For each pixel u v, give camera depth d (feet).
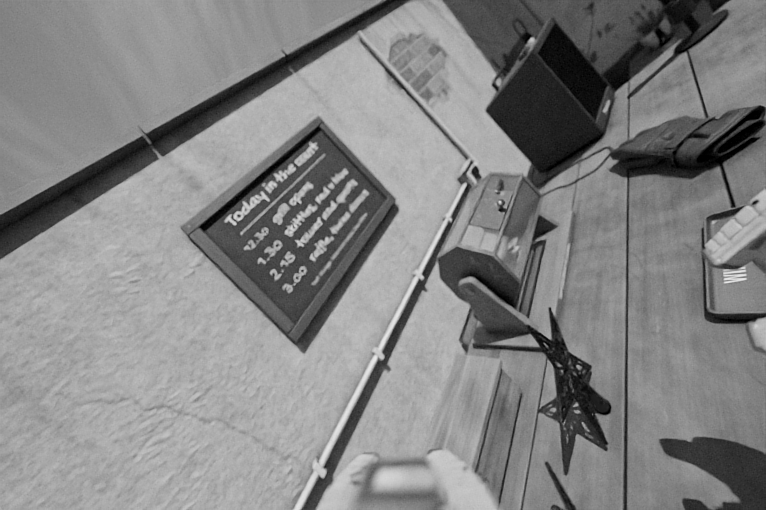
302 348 2.121
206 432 1.728
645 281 1.396
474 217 2.031
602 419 1.194
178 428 1.680
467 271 2.018
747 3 1.965
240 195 2.275
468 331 2.833
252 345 1.989
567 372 1.185
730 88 1.650
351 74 3.383
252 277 2.104
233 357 1.917
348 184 2.768
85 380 1.584
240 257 2.116
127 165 2.036
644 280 1.404
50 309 1.620
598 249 1.813
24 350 1.525
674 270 1.302
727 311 1.032
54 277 1.673
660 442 0.987
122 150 1.997
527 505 1.254
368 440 2.100
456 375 1.928
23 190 1.675
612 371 1.277
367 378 2.173
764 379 0.862
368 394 2.212
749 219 0.530
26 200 1.666
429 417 2.360
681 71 2.168
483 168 3.879
